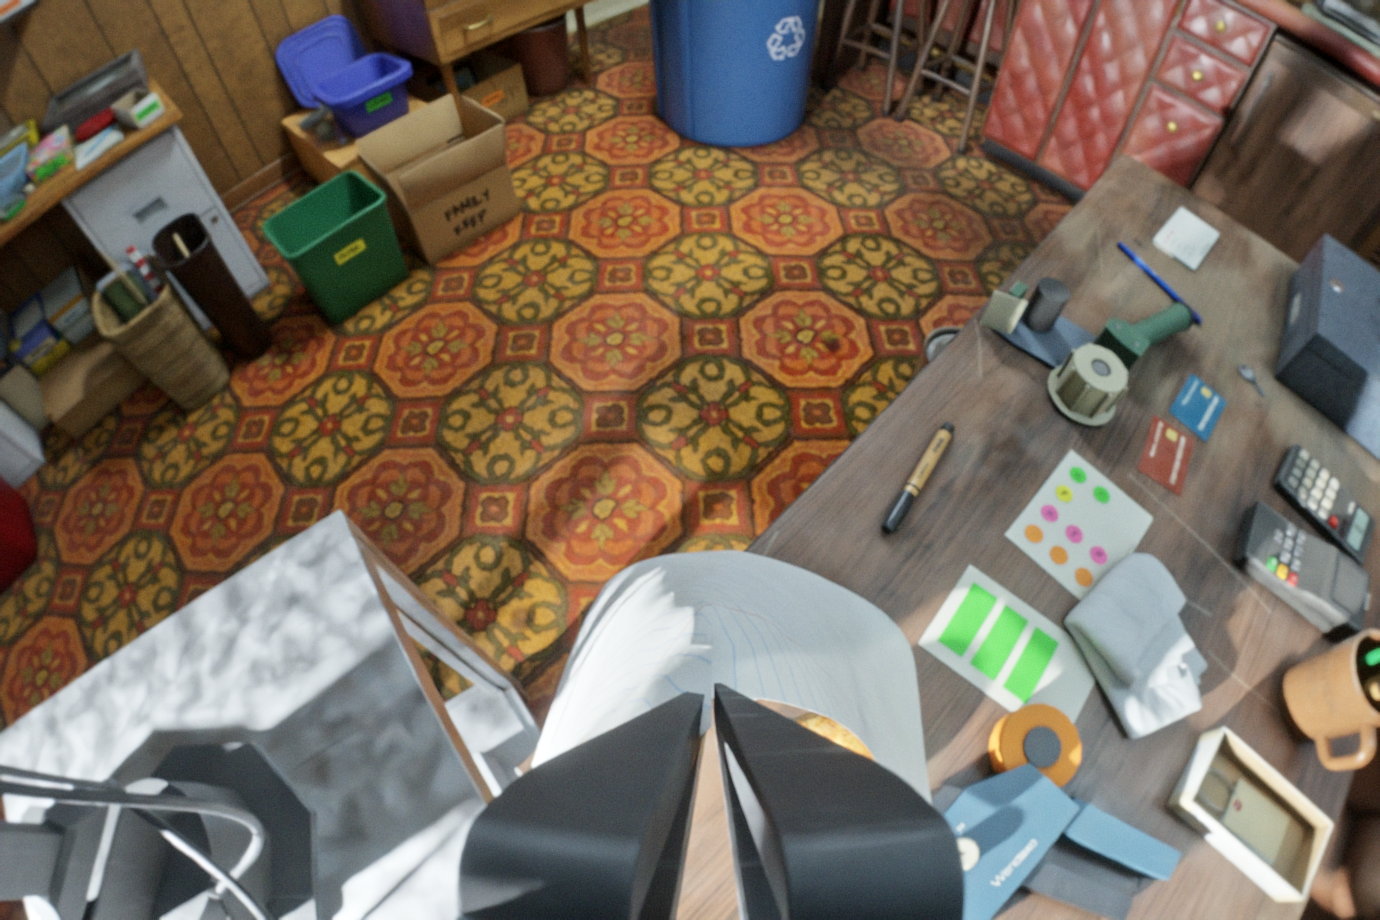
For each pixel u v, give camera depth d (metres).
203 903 0.333
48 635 1.239
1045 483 0.572
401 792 0.453
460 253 1.851
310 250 1.481
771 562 0.382
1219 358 0.654
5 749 0.444
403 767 0.463
